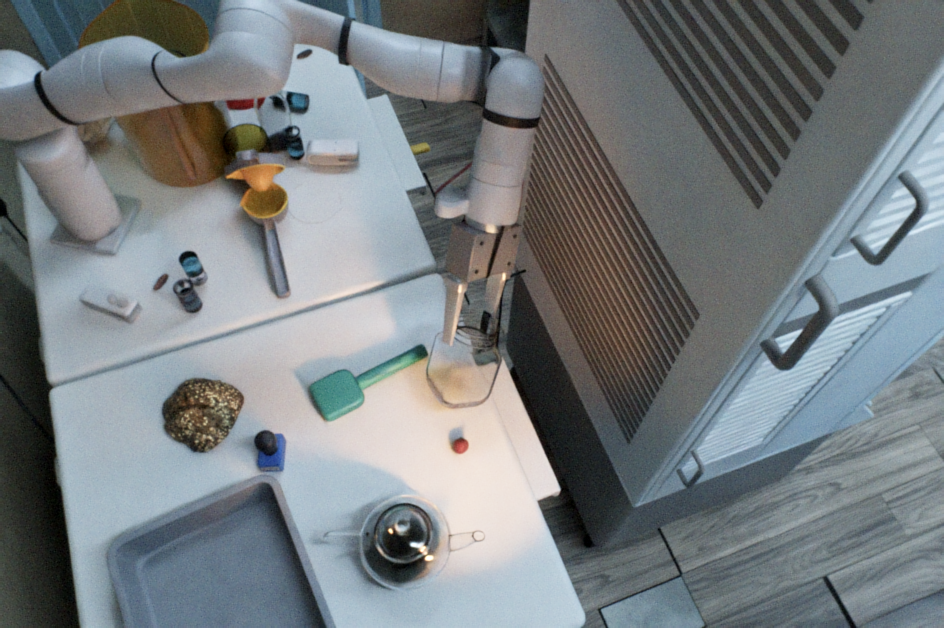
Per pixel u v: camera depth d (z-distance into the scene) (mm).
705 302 946
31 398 1708
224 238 1364
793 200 729
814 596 1949
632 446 1346
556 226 1365
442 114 2690
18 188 2083
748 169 781
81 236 1328
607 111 1042
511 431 1223
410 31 2752
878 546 2014
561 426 1786
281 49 913
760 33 702
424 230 2453
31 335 1828
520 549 1120
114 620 1060
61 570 1577
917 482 2099
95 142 1459
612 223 1131
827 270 782
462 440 1173
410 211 1407
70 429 1188
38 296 1300
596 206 1168
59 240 1335
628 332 1202
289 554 1105
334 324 1288
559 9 1090
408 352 1241
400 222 1393
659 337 1097
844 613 1937
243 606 1070
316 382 1214
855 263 794
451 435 1200
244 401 1218
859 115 619
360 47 931
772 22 683
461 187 2540
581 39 1052
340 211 1400
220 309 1296
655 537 2008
